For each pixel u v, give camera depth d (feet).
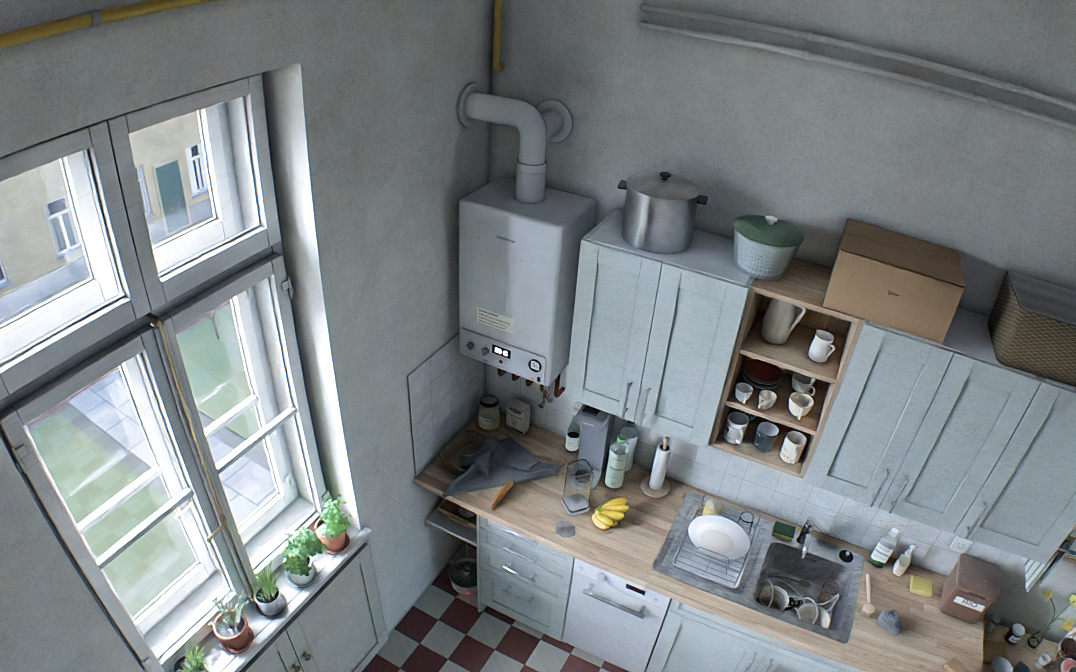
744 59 6.806
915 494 6.957
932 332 6.149
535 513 9.343
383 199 7.220
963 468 6.517
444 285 8.965
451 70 7.558
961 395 6.194
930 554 8.391
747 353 7.330
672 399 8.025
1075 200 5.679
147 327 5.384
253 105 5.659
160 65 4.277
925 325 6.157
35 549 4.306
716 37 6.698
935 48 5.782
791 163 7.093
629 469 10.055
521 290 8.391
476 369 10.559
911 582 8.309
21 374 4.299
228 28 4.695
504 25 7.948
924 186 6.465
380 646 10.099
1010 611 8.132
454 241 8.850
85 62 3.739
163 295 5.398
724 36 6.665
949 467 6.600
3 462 3.936
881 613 7.779
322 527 8.044
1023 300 6.269
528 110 7.696
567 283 8.391
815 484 7.543
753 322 7.845
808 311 7.757
